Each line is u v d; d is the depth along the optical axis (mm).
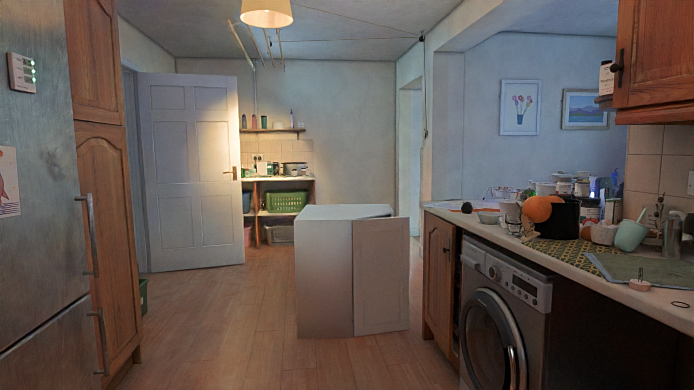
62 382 1303
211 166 3869
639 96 1134
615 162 4204
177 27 3586
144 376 2053
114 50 1915
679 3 1003
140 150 3680
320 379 2018
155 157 3697
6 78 1086
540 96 3962
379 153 5241
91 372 1488
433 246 2167
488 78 3882
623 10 1178
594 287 967
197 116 3761
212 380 2016
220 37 3933
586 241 1313
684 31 993
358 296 2442
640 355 1248
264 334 2520
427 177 4011
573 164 4135
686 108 1013
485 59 3854
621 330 1224
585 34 3940
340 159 5177
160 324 2675
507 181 4050
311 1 3006
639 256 1110
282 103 4981
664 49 1051
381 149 5238
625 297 873
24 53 1163
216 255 3972
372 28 3707
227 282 3521
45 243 1242
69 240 1375
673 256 1102
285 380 2012
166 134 3704
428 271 2287
